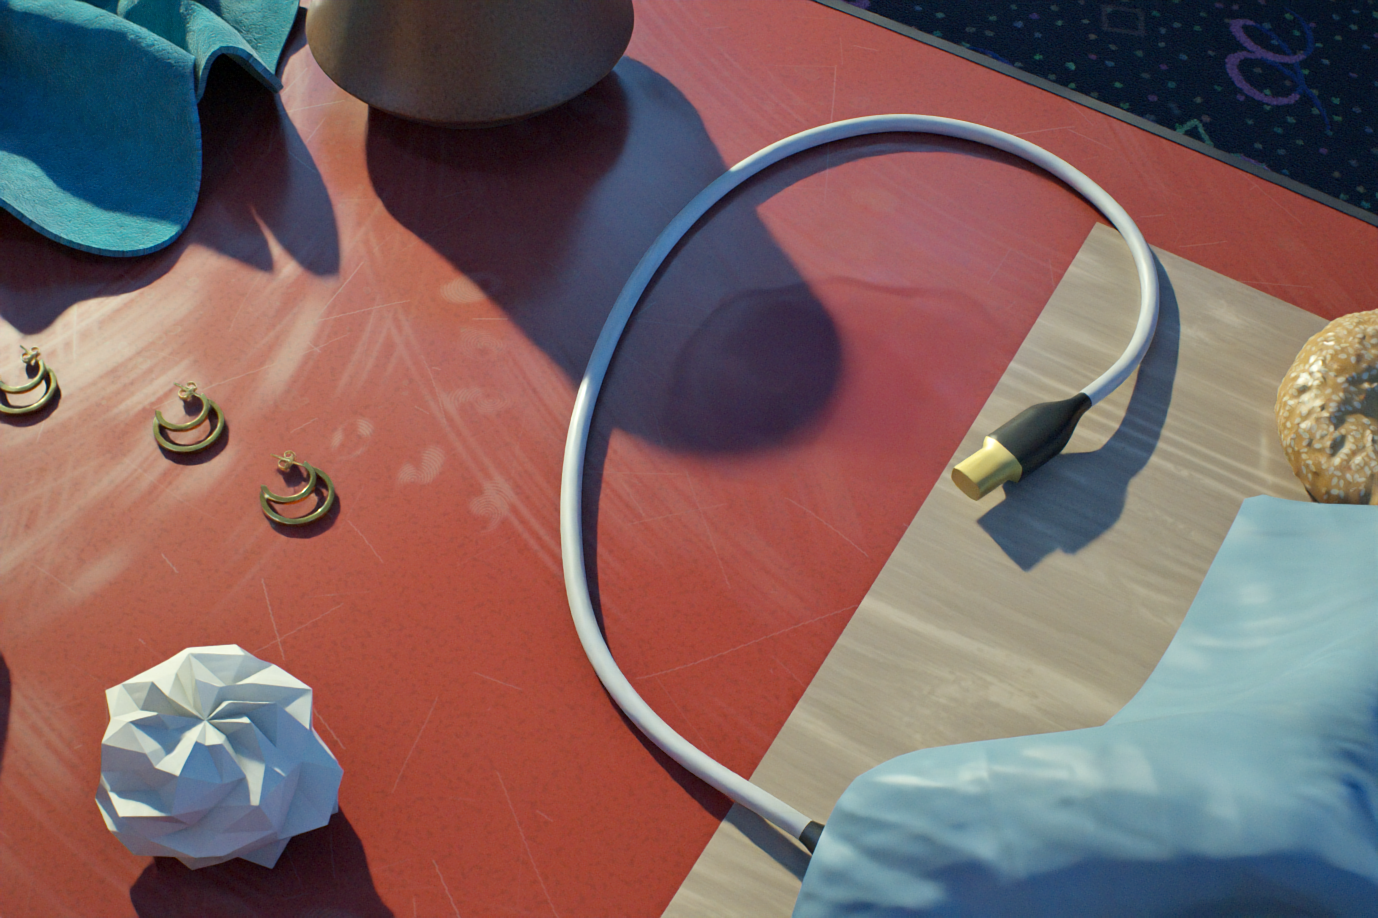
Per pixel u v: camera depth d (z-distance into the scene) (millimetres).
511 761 454
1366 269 580
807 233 575
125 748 413
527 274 558
